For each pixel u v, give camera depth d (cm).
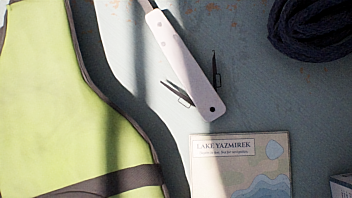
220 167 57.4
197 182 57.3
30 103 54.1
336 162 57.9
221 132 58.2
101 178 52.9
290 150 58.0
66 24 55.0
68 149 53.4
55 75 54.4
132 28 59.1
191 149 57.6
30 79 54.4
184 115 58.4
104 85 58.7
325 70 58.5
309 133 58.1
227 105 58.4
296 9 55.2
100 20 59.2
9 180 53.6
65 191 52.9
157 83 58.7
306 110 58.3
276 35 55.1
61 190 52.9
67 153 53.4
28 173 53.5
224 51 58.8
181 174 58.0
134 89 58.6
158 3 59.2
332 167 57.9
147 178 53.0
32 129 53.8
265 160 57.4
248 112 58.3
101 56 58.9
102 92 58.7
